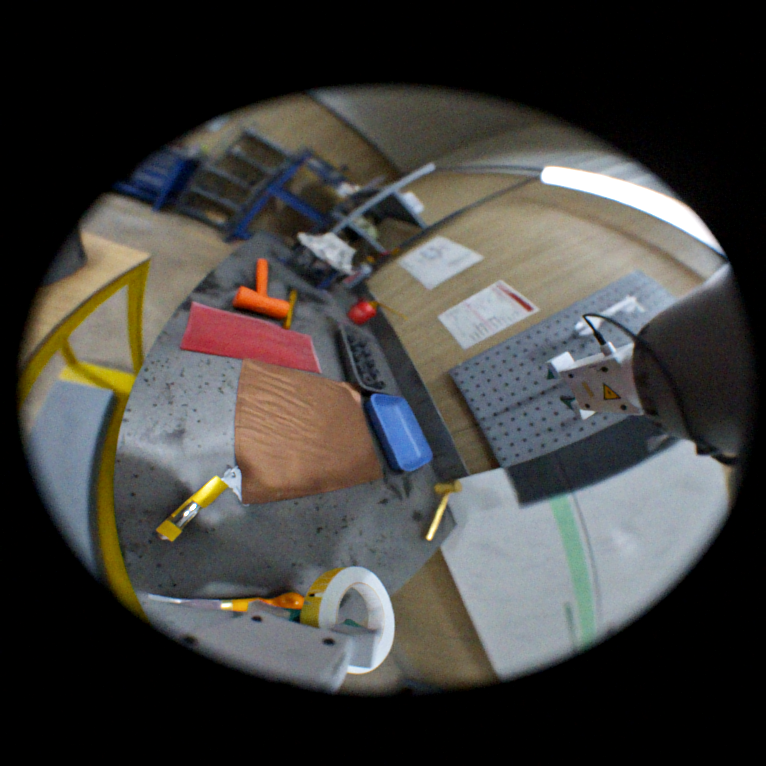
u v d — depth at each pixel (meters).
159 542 0.069
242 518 0.157
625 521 0.194
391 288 0.935
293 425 0.304
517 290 0.543
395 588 0.203
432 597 0.418
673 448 0.171
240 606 0.064
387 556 0.252
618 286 0.296
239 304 0.311
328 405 0.398
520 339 0.490
